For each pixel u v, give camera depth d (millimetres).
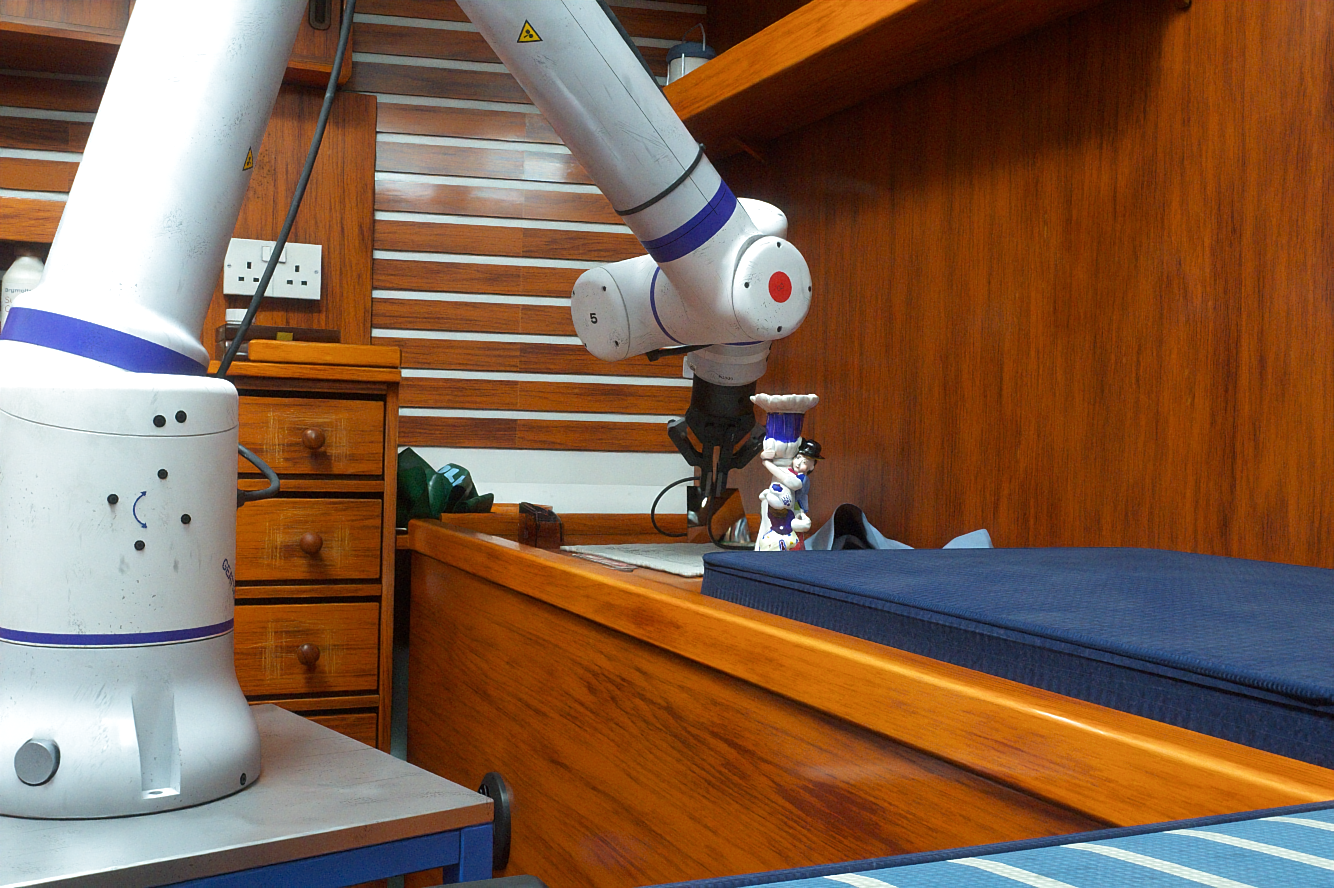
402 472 1681
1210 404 1215
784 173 1979
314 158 1109
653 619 930
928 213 1635
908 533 1660
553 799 1136
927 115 1641
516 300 2189
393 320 2145
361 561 1629
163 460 855
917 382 1649
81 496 835
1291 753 496
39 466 837
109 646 840
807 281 1266
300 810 854
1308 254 1120
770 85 1703
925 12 1397
